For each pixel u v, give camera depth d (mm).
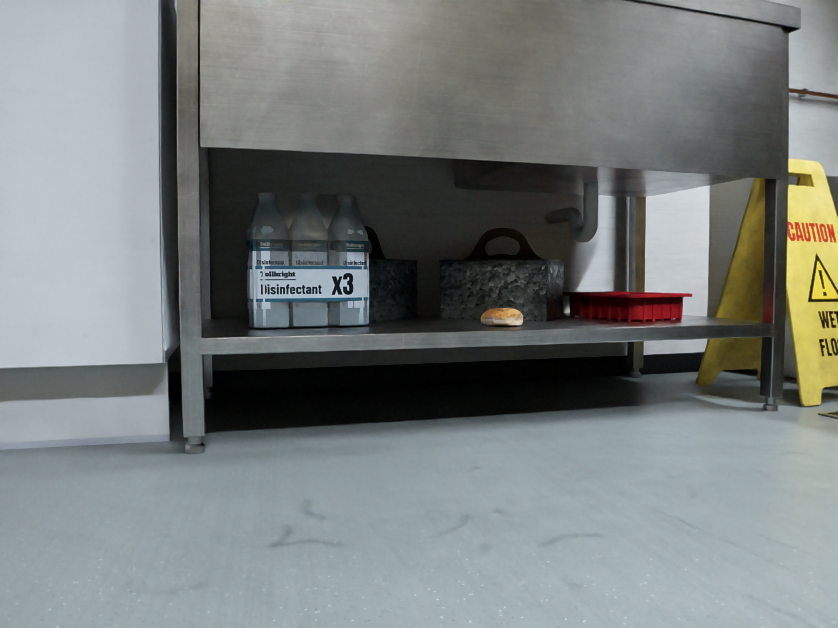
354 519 817
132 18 1092
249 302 1299
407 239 1818
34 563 673
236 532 772
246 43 1086
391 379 1820
